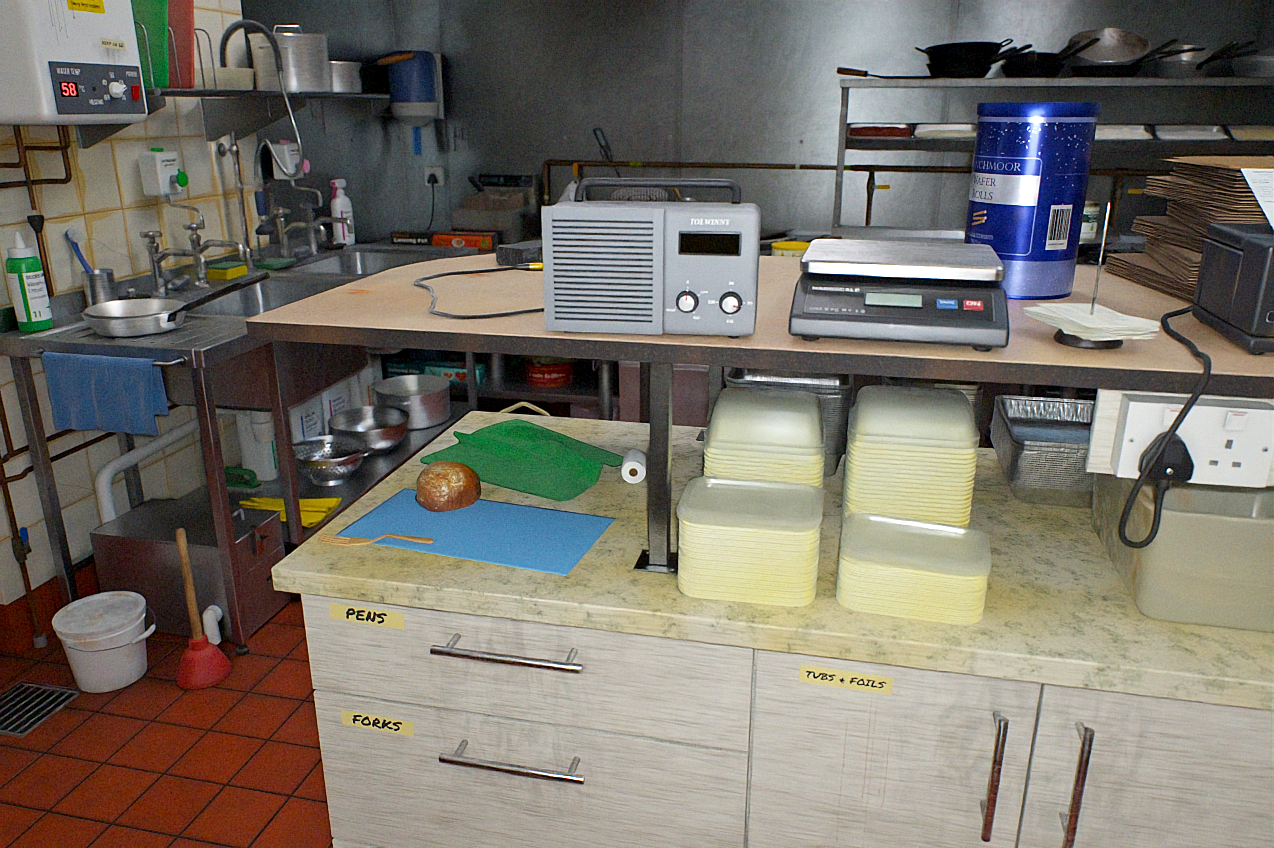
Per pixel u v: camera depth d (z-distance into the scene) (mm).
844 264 1115
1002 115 1279
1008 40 3769
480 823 1331
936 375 1028
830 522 1377
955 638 1076
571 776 1216
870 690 1125
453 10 4348
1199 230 1321
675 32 4160
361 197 4256
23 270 2414
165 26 2564
